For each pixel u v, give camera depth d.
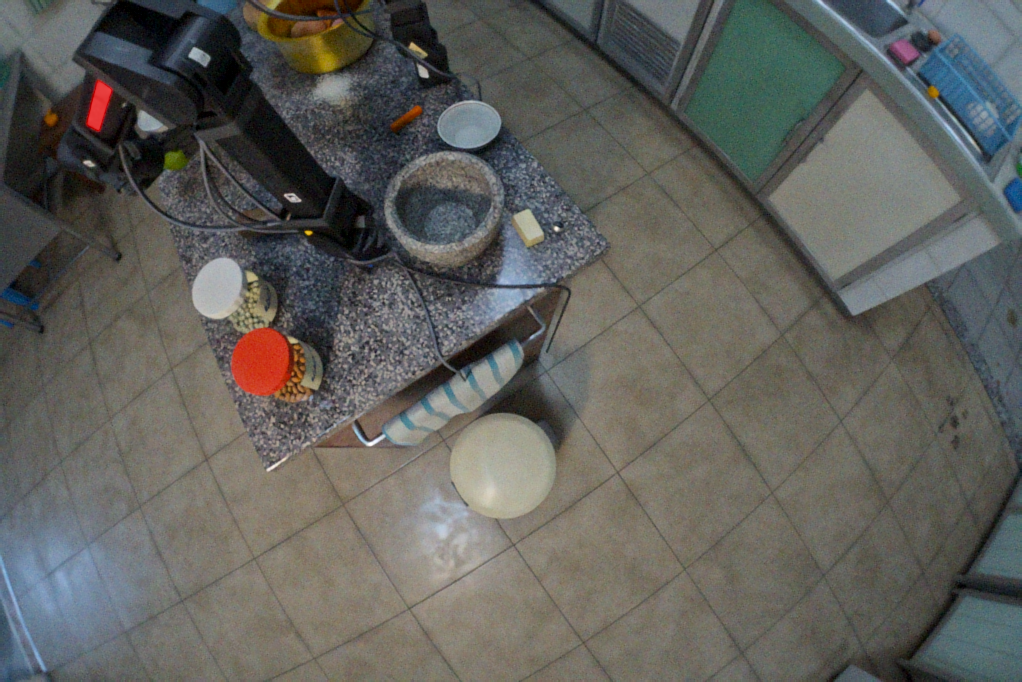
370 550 1.266
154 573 1.251
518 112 1.679
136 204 1.693
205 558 1.267
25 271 1.661
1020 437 1.163
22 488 1.346
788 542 1.189
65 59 1.407
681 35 1.284
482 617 1.195
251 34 0.803
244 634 1.192
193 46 0.257
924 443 1.225
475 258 0.611
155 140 0.517
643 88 1.682
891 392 1.291
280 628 1.199
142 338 1.503
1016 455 1.142
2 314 1.304
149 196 1.698
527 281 0.603
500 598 1.209
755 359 1.362
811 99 1.009
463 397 0.698
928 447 1.219
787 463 1.261
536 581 1.219
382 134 0.687
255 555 1.269
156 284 1.565
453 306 0.598
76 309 1.566
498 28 1.837
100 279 1.597
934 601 1.043
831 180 1.112
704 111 1.433
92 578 1.241
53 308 1.580
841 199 1.115
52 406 1.446
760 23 0.991
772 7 0.920
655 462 1.295
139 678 1.128
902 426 1.253
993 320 1.324
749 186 1.455
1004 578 0.798
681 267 1.464
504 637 1.174
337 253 0.541
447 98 0.702
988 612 0.781
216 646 1.178
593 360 1.393
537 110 1.678
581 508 1.272
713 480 1.267
